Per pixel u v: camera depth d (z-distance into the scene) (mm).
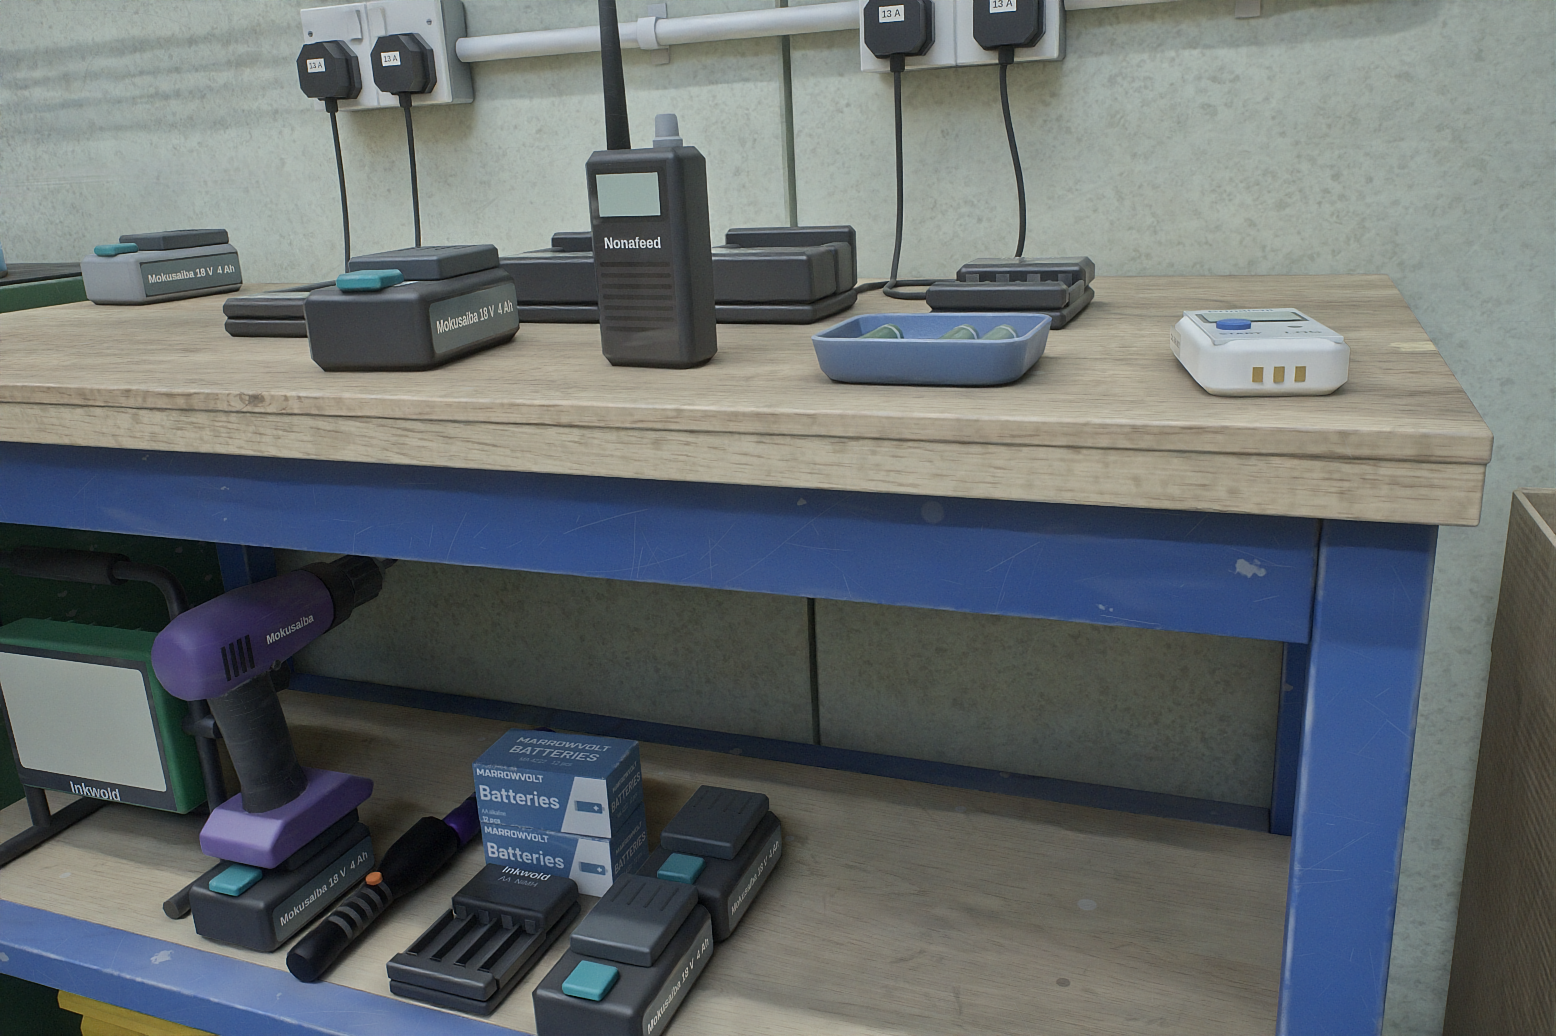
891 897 889
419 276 674
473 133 1104
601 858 894
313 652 1365
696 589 1156
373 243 1178
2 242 1361
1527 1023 720
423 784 1085
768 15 953
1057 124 919
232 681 822
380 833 1009
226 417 632
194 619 809
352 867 924
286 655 868
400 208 1155
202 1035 988
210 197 1235
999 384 540
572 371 630
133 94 1233
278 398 614
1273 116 865
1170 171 900
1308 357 480
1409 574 461
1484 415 870
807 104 985
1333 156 858
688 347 613
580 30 1015
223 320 929
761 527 563
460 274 694
